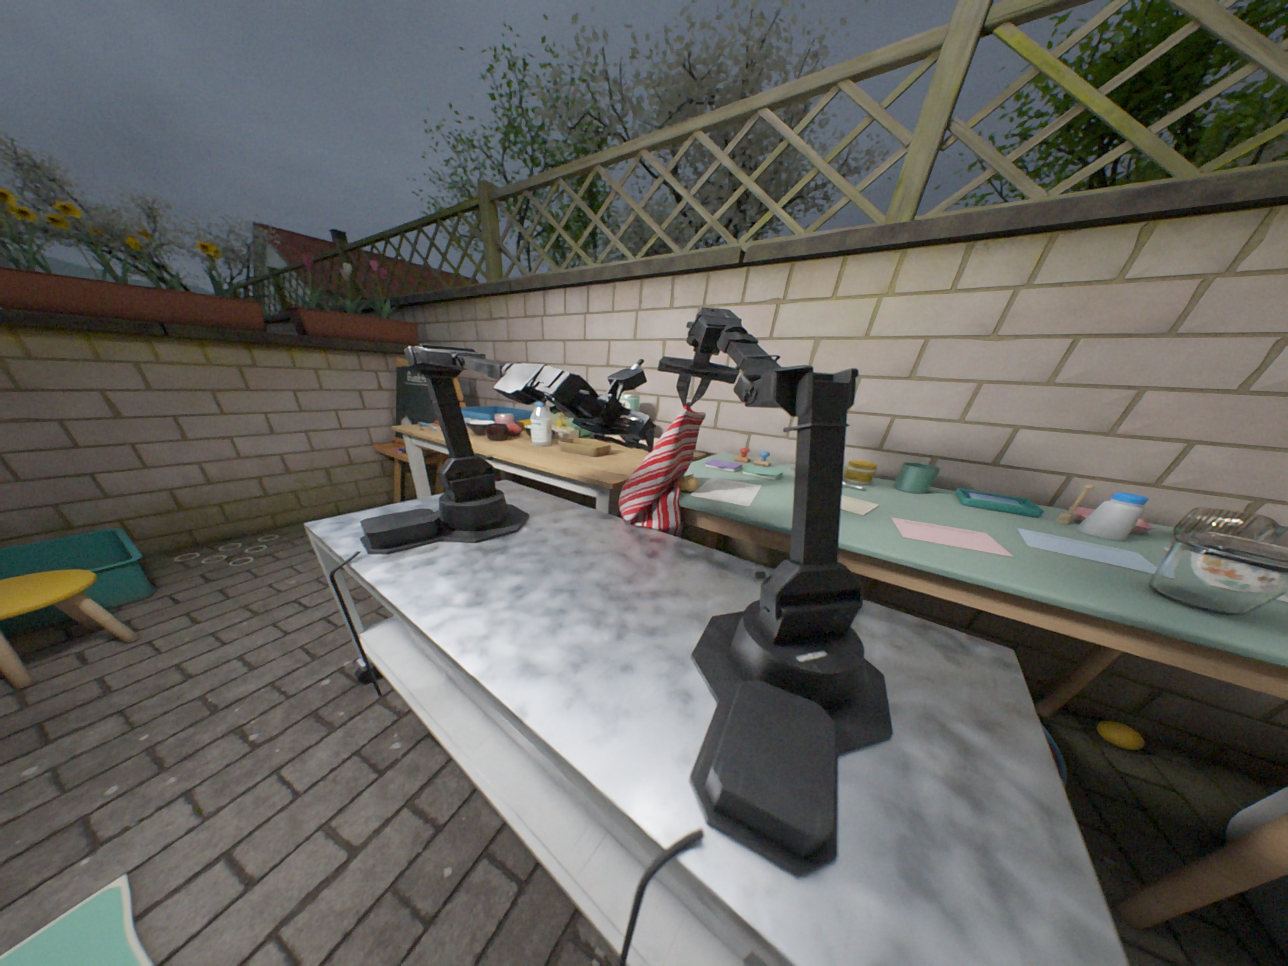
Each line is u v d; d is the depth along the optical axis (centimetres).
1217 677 42.9
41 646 98.7
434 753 77.0
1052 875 25.0
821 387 33.8
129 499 135.8
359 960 49.9
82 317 113.8
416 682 74.0
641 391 138.5
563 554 65.2
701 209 114.8
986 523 70.5
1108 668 89.1
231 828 63.1
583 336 145.1
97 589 110.2
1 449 112.7
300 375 162.0
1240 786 79.3
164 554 146.2
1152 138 67.6
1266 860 45.7
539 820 52.4
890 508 76.3
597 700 36.5
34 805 64.8
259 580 132.7
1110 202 64.2
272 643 104.0
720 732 33.2
